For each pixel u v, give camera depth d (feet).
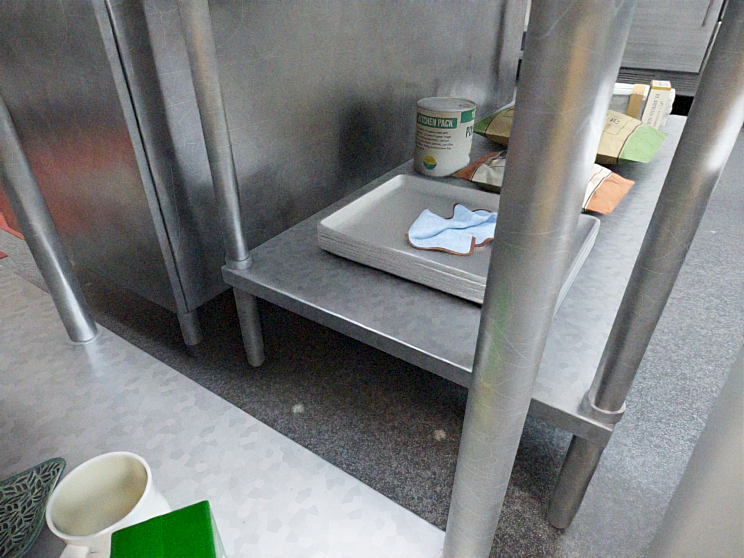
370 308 2.593
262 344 3.352
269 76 3.062
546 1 0.618
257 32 2.877
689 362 3.465
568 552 2.335
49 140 2.948
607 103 0.676
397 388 3.253
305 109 3.441
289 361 3.479
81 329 2.421
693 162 1.362
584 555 2.323
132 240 2.951
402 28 4.167
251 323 3.187
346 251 2.906
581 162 0.706
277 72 3.109
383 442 2.880
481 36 5.599
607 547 2.355
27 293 2.832
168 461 1.861
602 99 0.661
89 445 1.924
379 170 4.575
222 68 2.747
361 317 2.526
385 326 2.462
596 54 0.621
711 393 3.211
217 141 2.507
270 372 3.384
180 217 2.817
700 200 1.407
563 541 2.380
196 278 3.064
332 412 3.076
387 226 3.107
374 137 4.323
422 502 2.555
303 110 3.426
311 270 2.923
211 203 2.981
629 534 2.409
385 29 3.961
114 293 4.215
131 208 2.771
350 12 3.530
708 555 1.661
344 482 1.784
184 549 0.953
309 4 3.163
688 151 1.363
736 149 7.587
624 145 4.157
